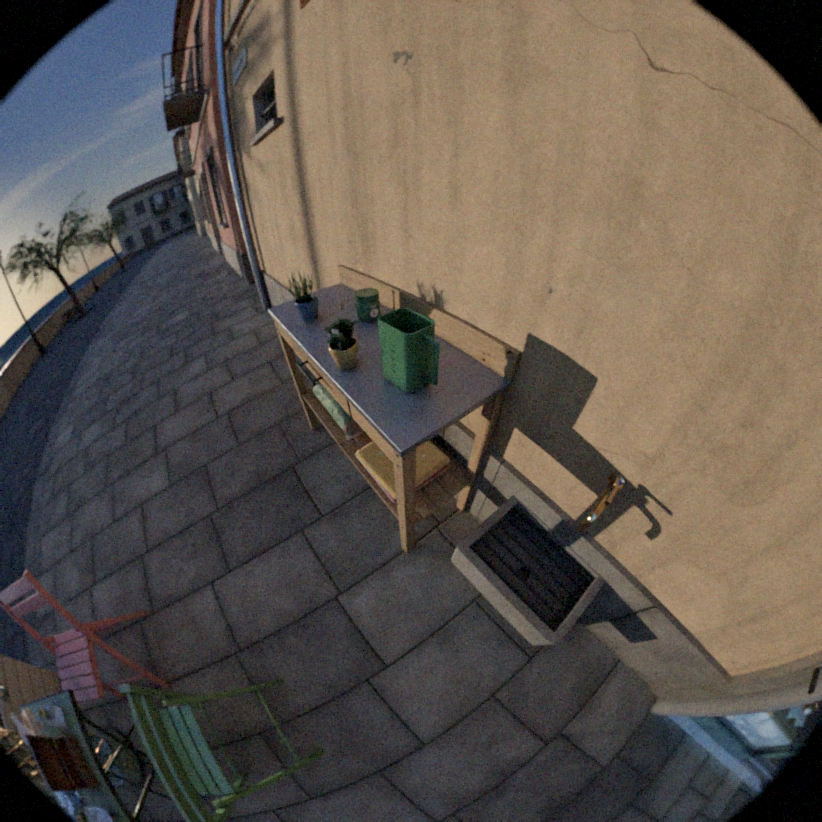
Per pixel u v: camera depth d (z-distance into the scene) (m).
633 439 0.567
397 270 1.011
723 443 0.357
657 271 0.356
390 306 1.138
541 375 0.736
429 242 0.807
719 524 0.395
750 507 0.311
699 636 0.458
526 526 1.062
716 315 0.291
